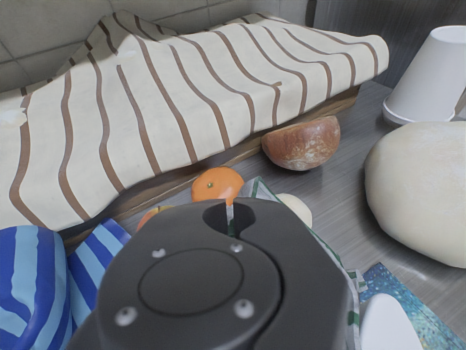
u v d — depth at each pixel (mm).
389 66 494
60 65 451
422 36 422
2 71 417
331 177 312
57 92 329
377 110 397
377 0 461
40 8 390
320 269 55
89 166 231
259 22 491
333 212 277
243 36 371
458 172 213
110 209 282
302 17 636
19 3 376
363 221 264
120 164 238
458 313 198
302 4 612
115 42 396
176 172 298
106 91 325
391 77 500
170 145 255
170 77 312
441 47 277
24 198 217
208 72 344
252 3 550
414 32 430
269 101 295
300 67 317
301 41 396
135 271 59
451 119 360
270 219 86
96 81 355
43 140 265
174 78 314
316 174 319
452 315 197
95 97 325
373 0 467
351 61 323
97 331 55
